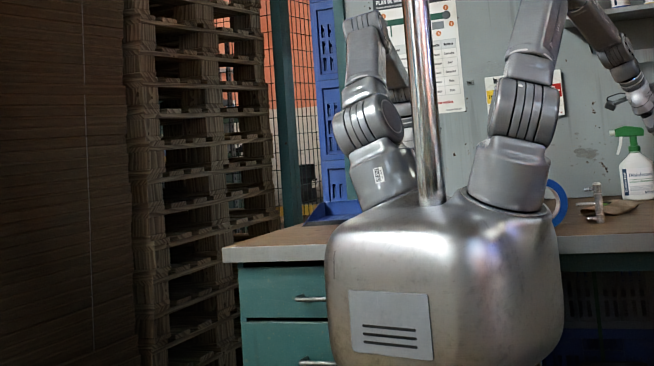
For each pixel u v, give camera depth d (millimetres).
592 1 1573
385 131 1414
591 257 1596
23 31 2725
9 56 2658
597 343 2691
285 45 4182
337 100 2594
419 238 1167
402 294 1161
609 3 2244
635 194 2042
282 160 4092
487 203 1244
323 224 2130
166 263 3210
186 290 3482
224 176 3701
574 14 1566
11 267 2565
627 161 2063
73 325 2765
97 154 2970
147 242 3167
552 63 1308
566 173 2251
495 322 1125
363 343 1200
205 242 3570
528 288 1207
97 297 2893
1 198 2559
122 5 3198
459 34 2402
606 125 2221
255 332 1840
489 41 2366
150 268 3153
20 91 2672
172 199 3574
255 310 1844
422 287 1144
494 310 1127
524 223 1219
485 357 1111
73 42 2938
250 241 1914
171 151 4257
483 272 1127
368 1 2524
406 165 1401
